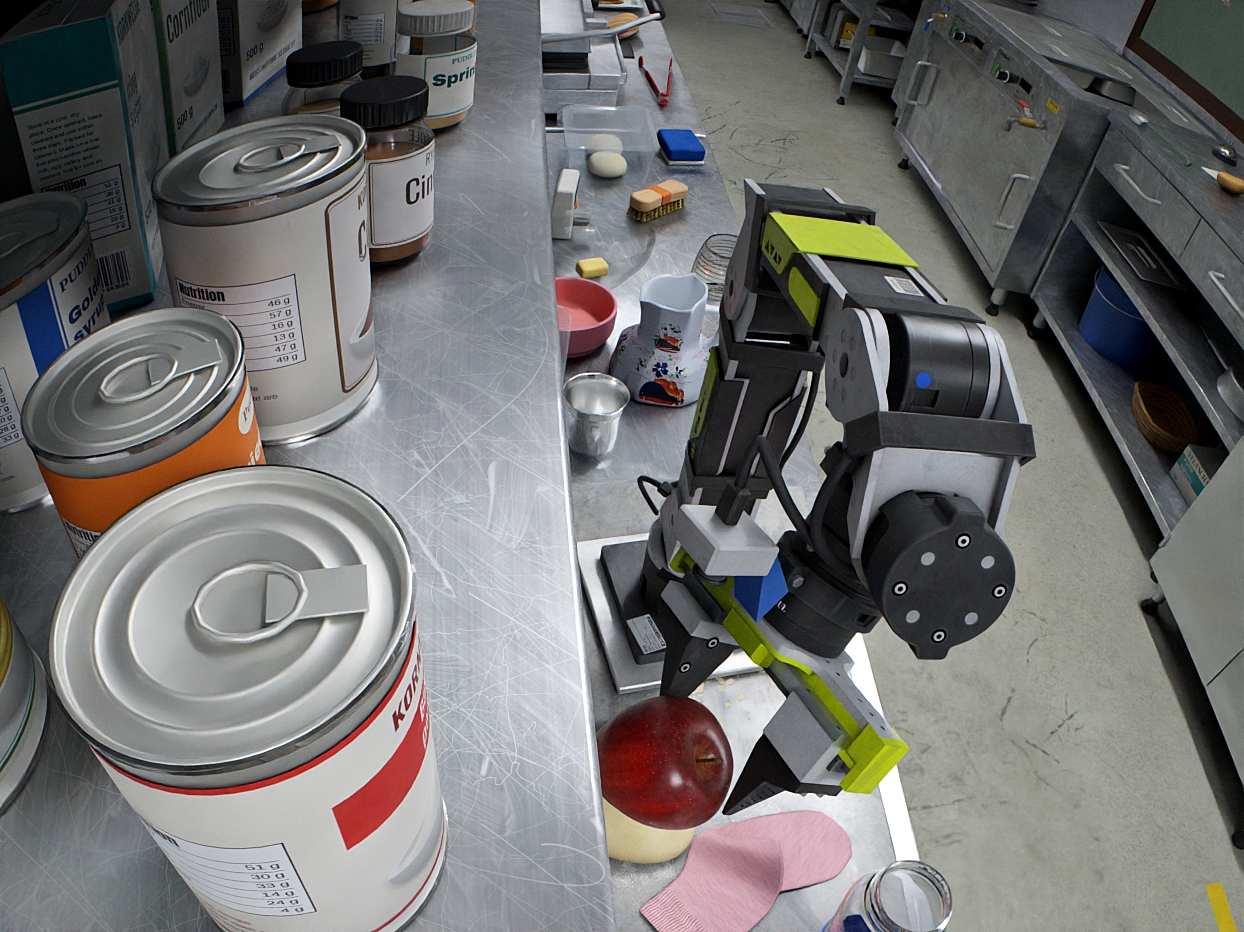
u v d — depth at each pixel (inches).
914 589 16.05
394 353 16.74
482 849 12.92
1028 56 87.00
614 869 33.69
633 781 20.49
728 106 133.08
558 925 12.66
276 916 10.39
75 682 7.66
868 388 15.39
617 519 40.34
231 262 11.83
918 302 16.41
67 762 12.39
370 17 19.46
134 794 8.14
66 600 7.84
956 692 85.79
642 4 72.76
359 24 19.62
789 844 35.02
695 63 141.65
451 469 15.65
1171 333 87.03
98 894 11.73
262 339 13.32
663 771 20.24
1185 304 89.68
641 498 41.07
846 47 140.54
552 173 54.09
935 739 83.21
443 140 20.81
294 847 9.07
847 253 18.47
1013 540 95.65
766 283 22.74
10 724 11.44
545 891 12.83
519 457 15.99
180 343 10.59
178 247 11.59
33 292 10.84
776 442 28.39
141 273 15.98
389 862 10.63
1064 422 106.59
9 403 12.08
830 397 17.18
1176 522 92.66
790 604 18.95
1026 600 92.28
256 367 13.78
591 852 13.16
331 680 8.06
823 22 144.43
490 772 13.41
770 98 137.44
